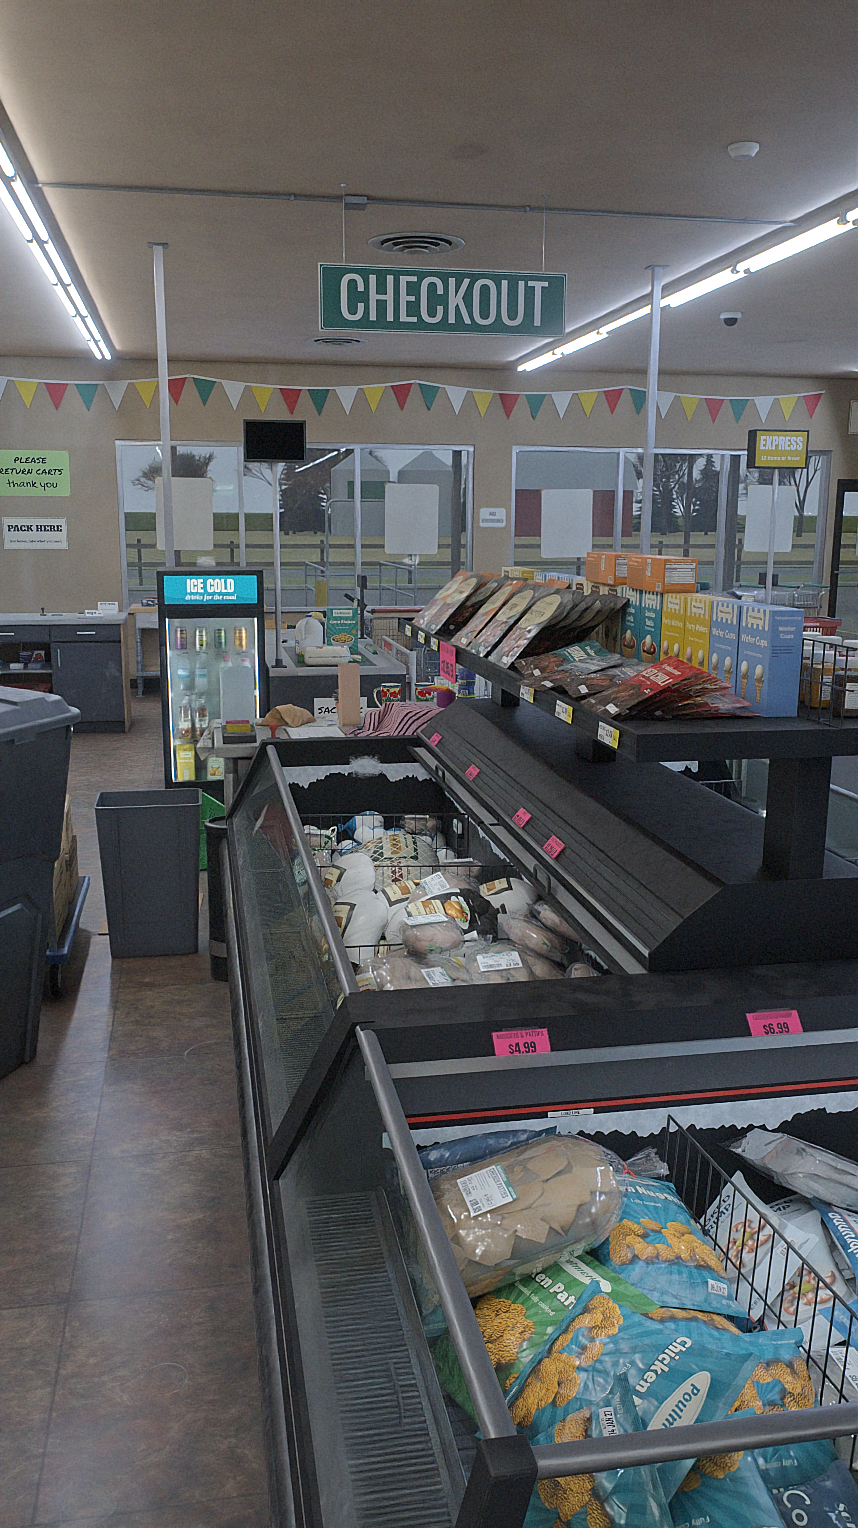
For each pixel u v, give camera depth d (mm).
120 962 4663
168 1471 2174
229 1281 2716
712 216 6029
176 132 4752
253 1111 2344
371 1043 1892
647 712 2253
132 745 9114
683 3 3547
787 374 12522
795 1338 1611
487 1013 2009
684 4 3553
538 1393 1449
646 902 2348
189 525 12026
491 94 4313
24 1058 3788
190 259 7083
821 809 2198
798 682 2275
